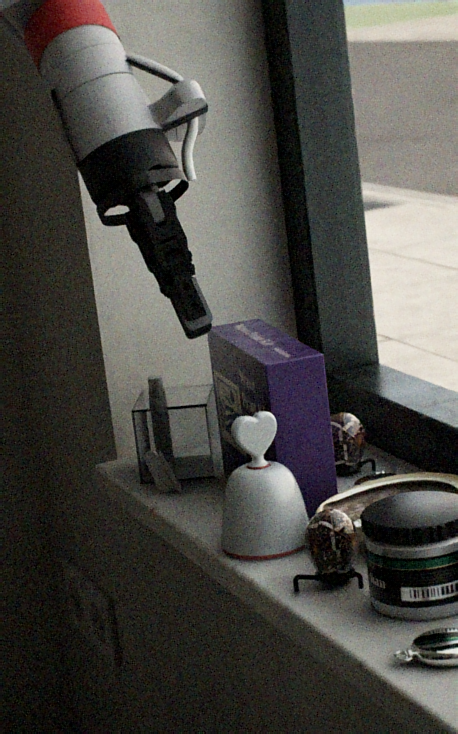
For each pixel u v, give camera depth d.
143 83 1.710
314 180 1.739
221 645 1.569
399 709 1.148
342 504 1.452
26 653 2.146
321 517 1.333
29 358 2.040
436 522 1.241
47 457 2.054
